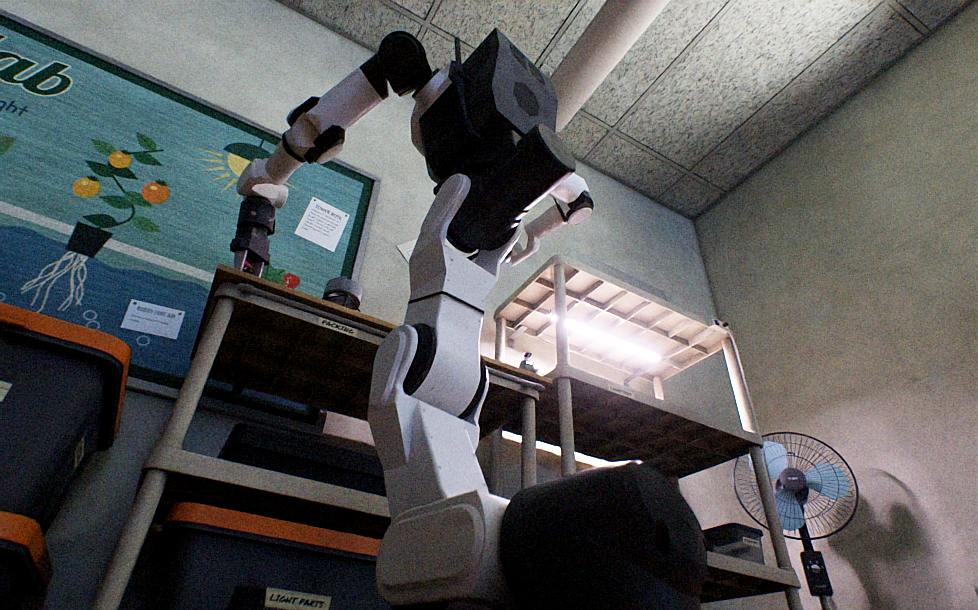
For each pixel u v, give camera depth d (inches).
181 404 44.93
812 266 113.33
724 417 112.67
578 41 99.13
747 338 121.48
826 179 117.38
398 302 86.80
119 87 81.07
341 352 59.21
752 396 115.45
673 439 83.26
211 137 84.61
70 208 68.51
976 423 80.88
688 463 87.84
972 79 97.83
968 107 96.83
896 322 95.33
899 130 106.65
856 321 101.51
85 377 39.28
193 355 64.03
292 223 83.84
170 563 45.30
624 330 93.29
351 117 51.15
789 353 111.28
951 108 99.35
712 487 100.37
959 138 96.40
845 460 95.08
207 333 49.09
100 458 57.39
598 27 95.45
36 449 36.16
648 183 141.01
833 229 111.96
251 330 56.93
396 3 109.43
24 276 62.08
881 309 98.29
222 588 41.52
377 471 50.49
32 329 37.74
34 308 60.94
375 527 52.94
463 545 23.79
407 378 36.00
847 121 117.64
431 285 41.16
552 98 51.26
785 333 113.61
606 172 138.92
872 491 89.83
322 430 69.42
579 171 134.19
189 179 78.94
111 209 71.02
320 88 103.46
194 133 83.44
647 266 127.42
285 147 53.01
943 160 97.53
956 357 85.84
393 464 34.05
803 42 110.45
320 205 88.23
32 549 34.48
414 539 26.40
